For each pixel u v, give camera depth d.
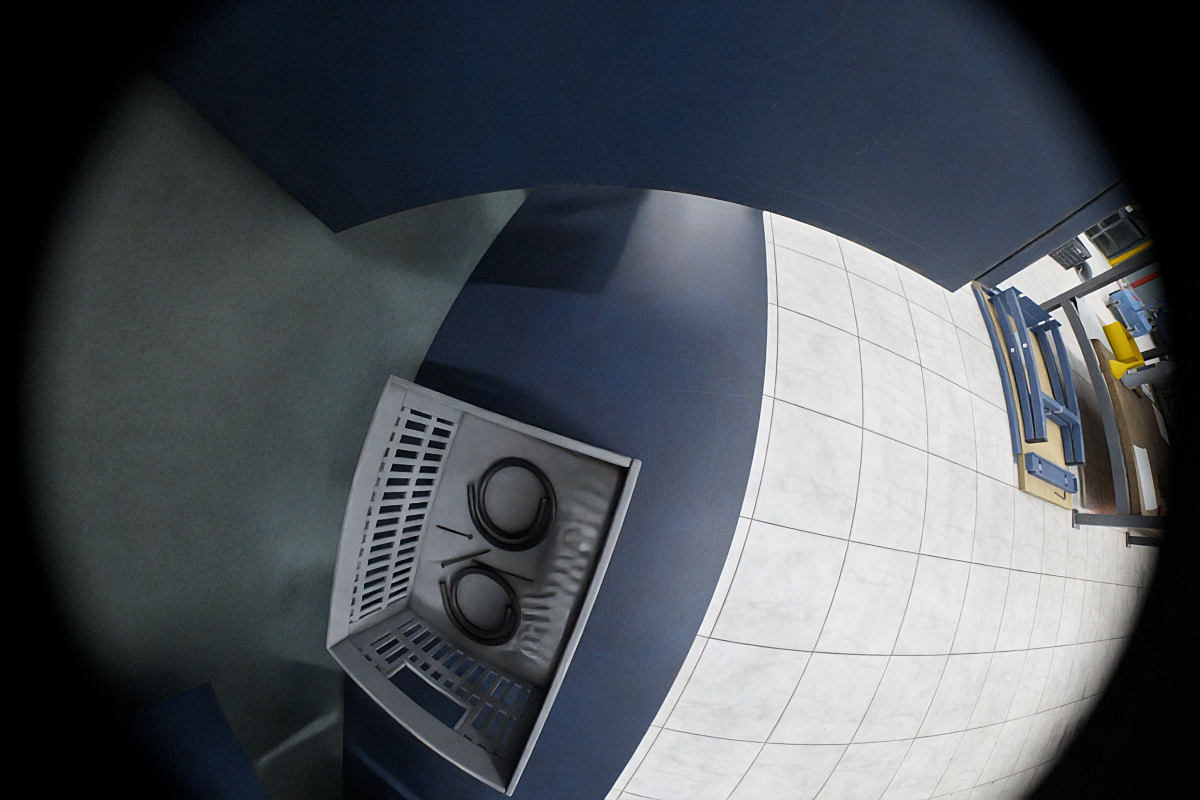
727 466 0.314
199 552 0.116
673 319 0.384
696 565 0.285
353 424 0.372
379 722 0.243
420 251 0.403
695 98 0.057
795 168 0.067
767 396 0.518
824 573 0.386
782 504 0.450
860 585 0.354
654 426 0.344
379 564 0.245
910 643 0.265
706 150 0.077
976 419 0.361
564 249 0.465
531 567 0.299
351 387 0.354
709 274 0.399
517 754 0.139
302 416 0.271
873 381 0.473
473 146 0.097
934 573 0.301
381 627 0.232
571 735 0.225
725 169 0.082
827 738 0.238
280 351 0.219
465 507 0.334
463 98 0.069
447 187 0.128
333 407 0.325
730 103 0.054
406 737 0.232
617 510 0.165
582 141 0.089
